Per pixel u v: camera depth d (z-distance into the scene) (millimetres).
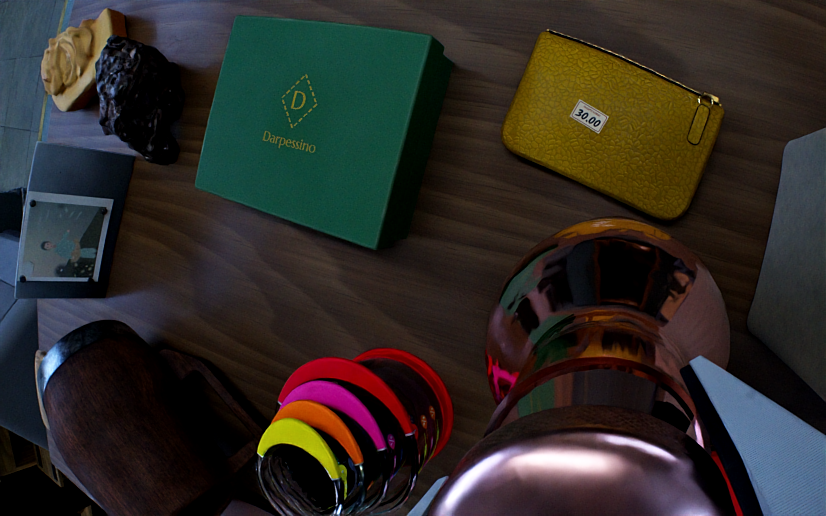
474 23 310
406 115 278
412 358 341
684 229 276
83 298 481
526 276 143
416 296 339
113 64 331
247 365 397
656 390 72
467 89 315
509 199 312
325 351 368
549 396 75
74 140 470
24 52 1777
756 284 262
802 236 202
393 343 348
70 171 382
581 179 282
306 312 371
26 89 1768
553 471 50
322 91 296
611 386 72
